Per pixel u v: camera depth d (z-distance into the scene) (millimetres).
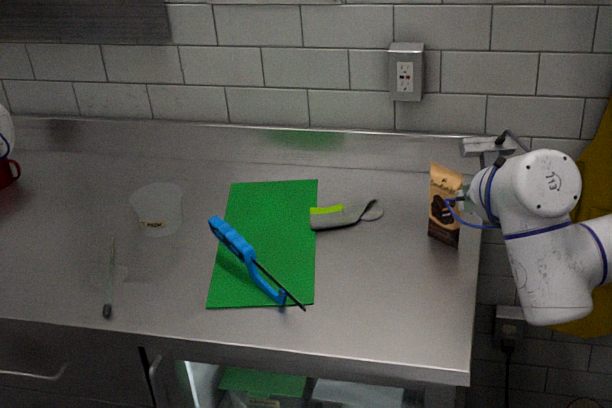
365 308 1391
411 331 1332
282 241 1576
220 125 1826
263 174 1813
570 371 2021
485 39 1570
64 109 1934
